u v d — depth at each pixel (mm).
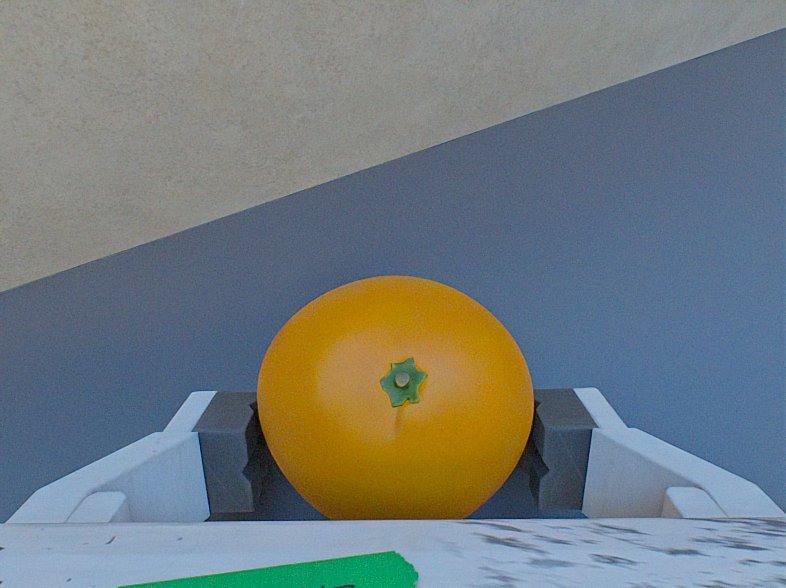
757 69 168
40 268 551
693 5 602
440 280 139
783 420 124
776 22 706
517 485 119
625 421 124
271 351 91
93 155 452
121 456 83
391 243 143
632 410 125
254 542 55
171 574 51
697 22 634
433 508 82
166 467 86
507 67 567
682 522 58
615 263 141
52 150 431
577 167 153
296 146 543
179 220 572
